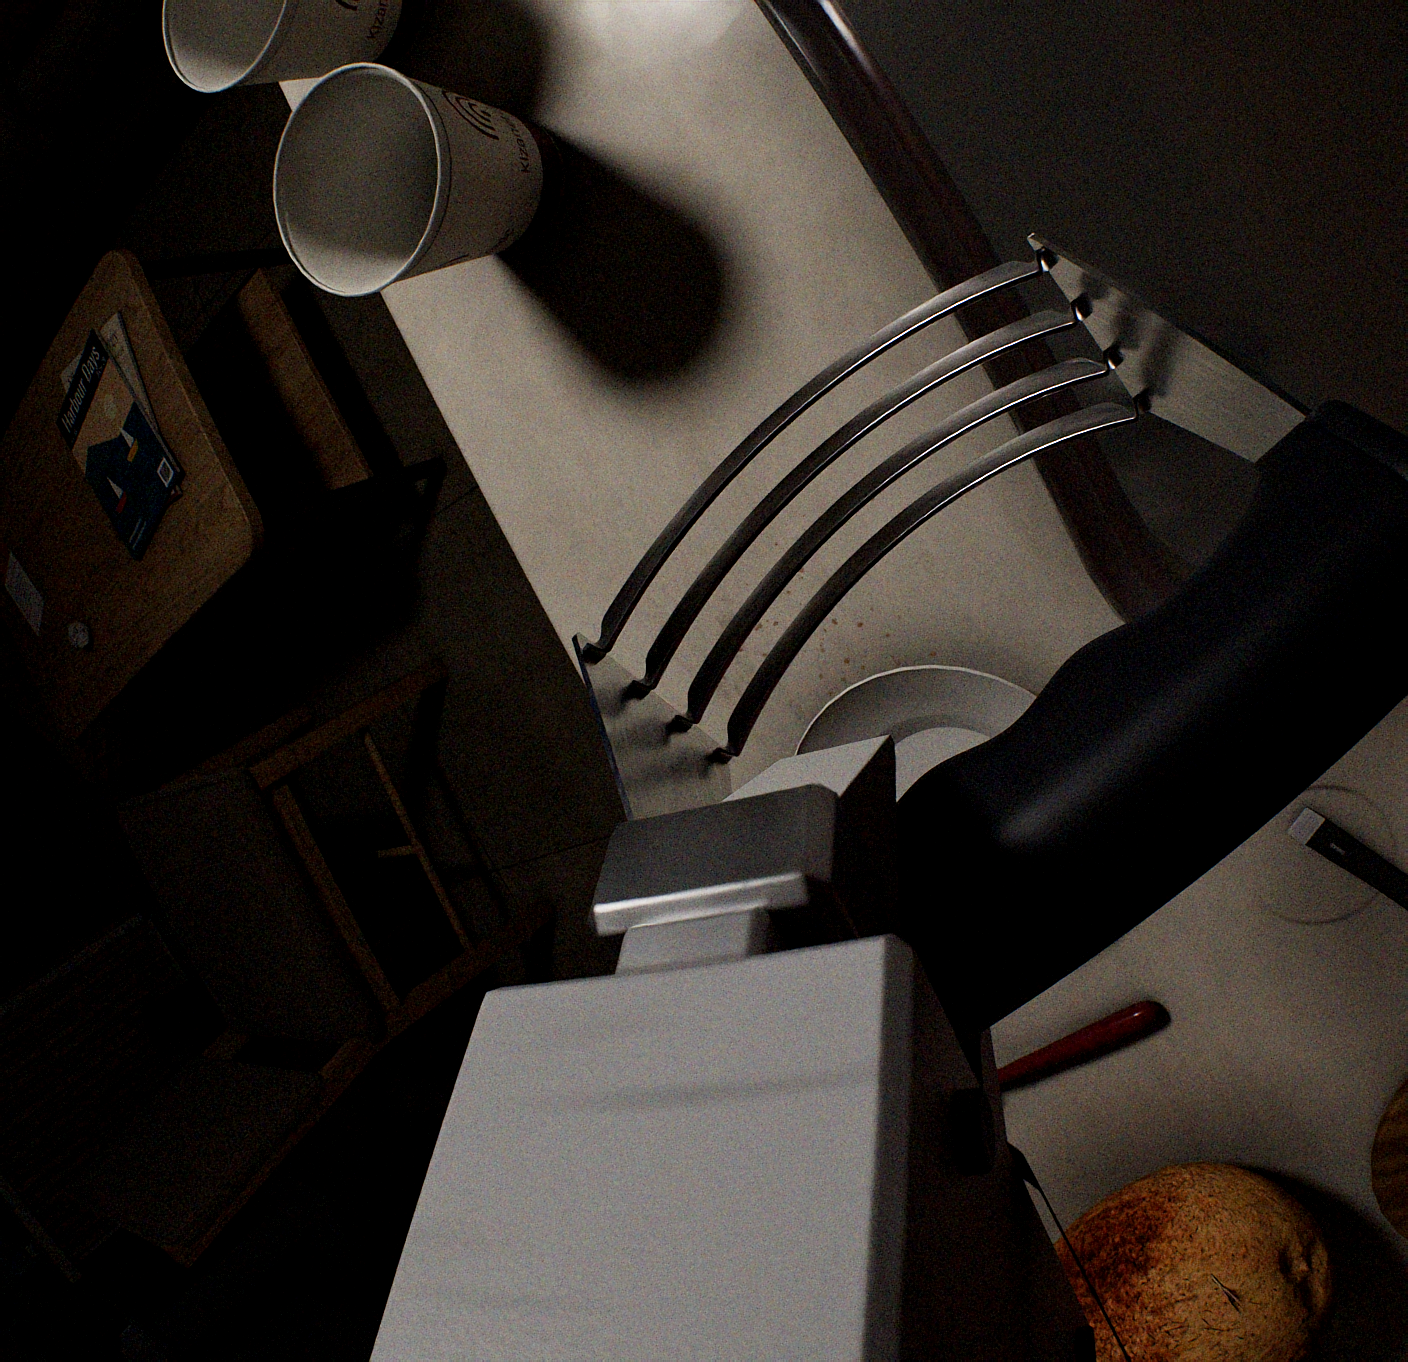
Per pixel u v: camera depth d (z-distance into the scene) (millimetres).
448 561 1620
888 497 328
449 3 323
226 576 1245
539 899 1822
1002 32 253
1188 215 252
